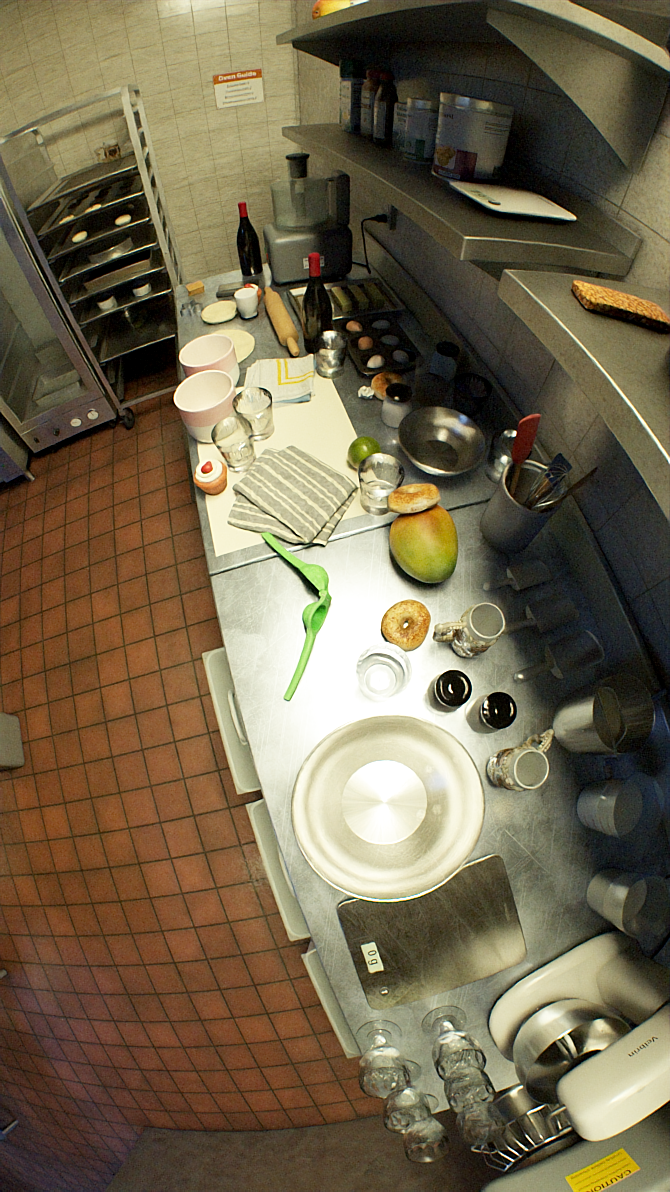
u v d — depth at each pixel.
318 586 0.758
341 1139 0.832
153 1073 1.003
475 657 0.771
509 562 0.837
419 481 0.899
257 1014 1.178
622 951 0.537
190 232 1.688
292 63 0.854
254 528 0.837
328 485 0.850
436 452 0.924
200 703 1.614
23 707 1.573
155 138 1.068
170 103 0.905
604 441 0.640
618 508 0.664
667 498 0.262
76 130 0.829
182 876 1.379
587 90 0.185
